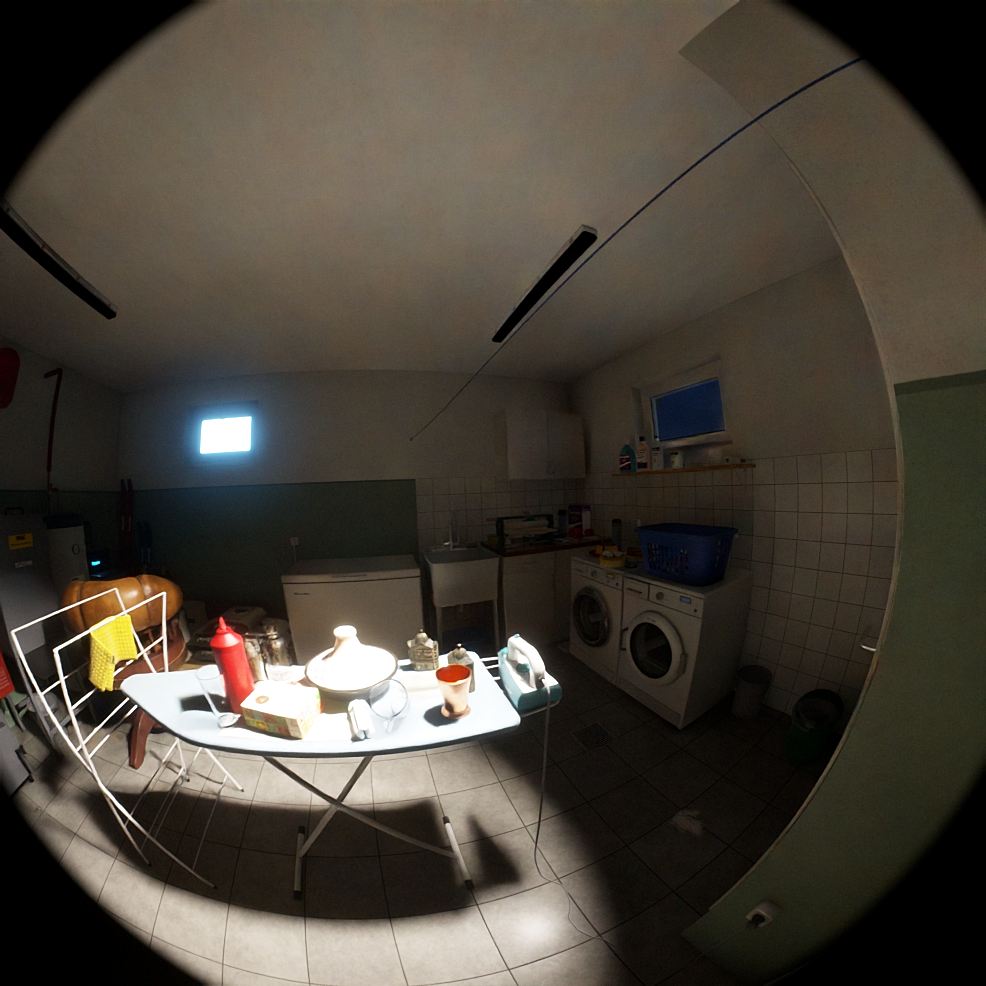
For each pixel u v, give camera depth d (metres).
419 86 0.399
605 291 1.578
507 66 0.345
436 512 2.862
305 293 1.390
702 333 1.715
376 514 2.688
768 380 1.325
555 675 2.099
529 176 0.803
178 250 0.714
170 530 2.007
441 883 0.549
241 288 1.170
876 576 0.739
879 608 0.692
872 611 0.727
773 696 1.177
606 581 1.989
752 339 1.371
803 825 0.158
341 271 1.277
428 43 0.250
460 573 2.336
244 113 0.292
